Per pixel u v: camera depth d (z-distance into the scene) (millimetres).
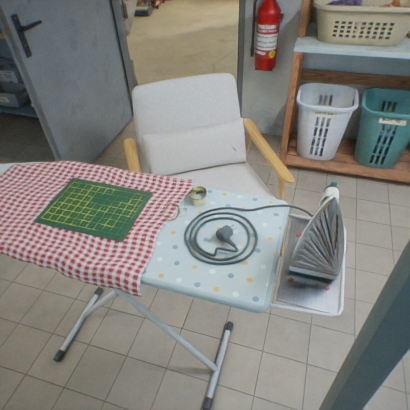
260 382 1557
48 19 2089
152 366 1624
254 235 1009
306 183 2514
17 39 1908
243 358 1635
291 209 2330
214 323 1765
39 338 1743
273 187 2496
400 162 2534
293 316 1778
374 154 2421
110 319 1802
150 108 1892
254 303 852
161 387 1557
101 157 2834
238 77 2727
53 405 1523
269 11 2232
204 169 2015
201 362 1628
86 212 1098
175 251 977
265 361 1622
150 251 978
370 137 2340
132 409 1499
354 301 1827
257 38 2375
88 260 958
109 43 2705
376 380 702
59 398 1542
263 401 1502
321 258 849
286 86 2672
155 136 1865
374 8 1831
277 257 953
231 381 1564
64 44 2248
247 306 852
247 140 2145
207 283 898
